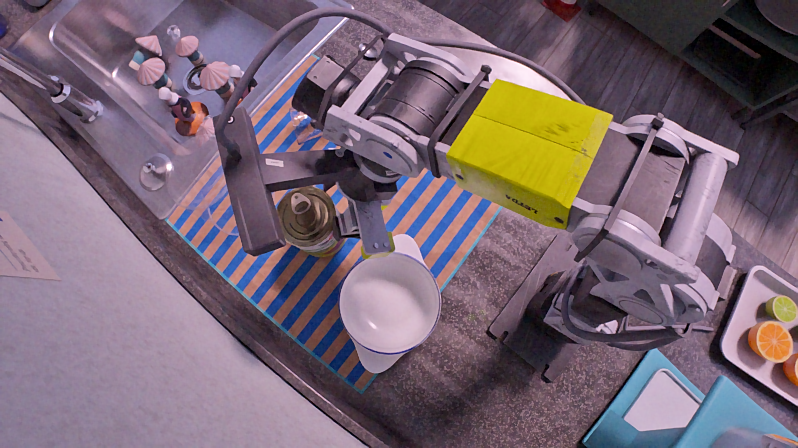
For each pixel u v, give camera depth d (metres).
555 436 0.496
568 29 1.674
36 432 0.156
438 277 0.545
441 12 1.691
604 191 0.181
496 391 0.512
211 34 0.839
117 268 0.378
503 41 1.654
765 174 1.516
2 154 0.377
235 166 0.292
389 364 0.461
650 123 0.178
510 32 1.665
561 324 0.415
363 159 0.340
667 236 0.164
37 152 0.462
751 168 1.523
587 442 0.478
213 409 0.292
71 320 0.242
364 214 0.393
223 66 0.732
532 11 1.695
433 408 0.509
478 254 0.552
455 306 0.538
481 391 0.512
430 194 0.569
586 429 0.496
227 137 0.268
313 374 0.515
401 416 0.507
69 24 0.681
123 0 0.741
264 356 0.468
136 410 0.218
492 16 1.686
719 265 0.190
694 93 1.606
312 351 0.525
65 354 0.210
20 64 0.462
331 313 0.536
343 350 0.525
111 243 0.420
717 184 0.159
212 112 0.792
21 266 0.245
